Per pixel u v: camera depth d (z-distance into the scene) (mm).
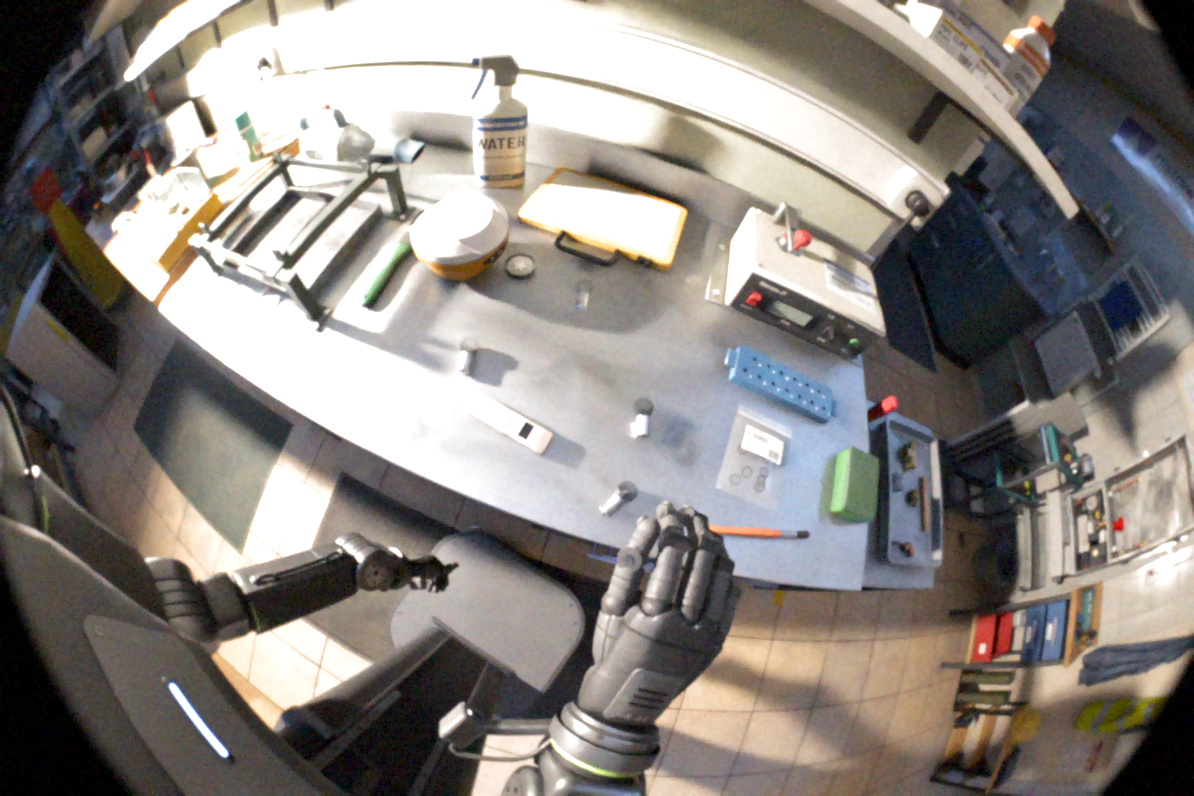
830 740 832
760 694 939
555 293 497
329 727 176
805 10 294
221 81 391
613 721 141
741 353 492
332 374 379
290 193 487
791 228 480
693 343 503
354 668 742
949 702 881
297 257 354
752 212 533
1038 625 585
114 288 775
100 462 536
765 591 1138
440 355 422
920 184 398
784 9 305
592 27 377
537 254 524
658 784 725
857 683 970
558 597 818
